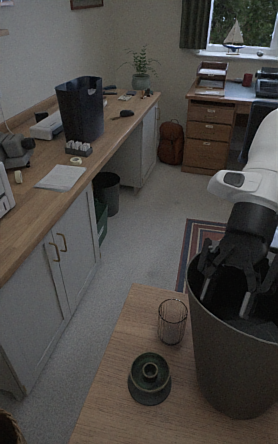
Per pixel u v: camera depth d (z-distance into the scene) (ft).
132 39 10.188
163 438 1.876
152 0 9.404
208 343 1.616
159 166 10.330
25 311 3.826
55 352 5.050
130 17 9.824
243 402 1.784
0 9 5.394
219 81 9.631
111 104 7.531
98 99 5.495
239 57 9.618
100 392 2.081
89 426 1.920
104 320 5.549
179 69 10.367
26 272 3.698
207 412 1.996
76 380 4.699
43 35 6.677
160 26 9.761
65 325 5.047
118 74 10.976
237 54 9.799
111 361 2.254
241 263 1.538
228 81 9.810
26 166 4.863
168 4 9.361
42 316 4.277
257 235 1.503
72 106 4.971
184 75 10.439
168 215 8.130
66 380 4.696
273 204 1.537
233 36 9.586
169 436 1.885
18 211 3.933
